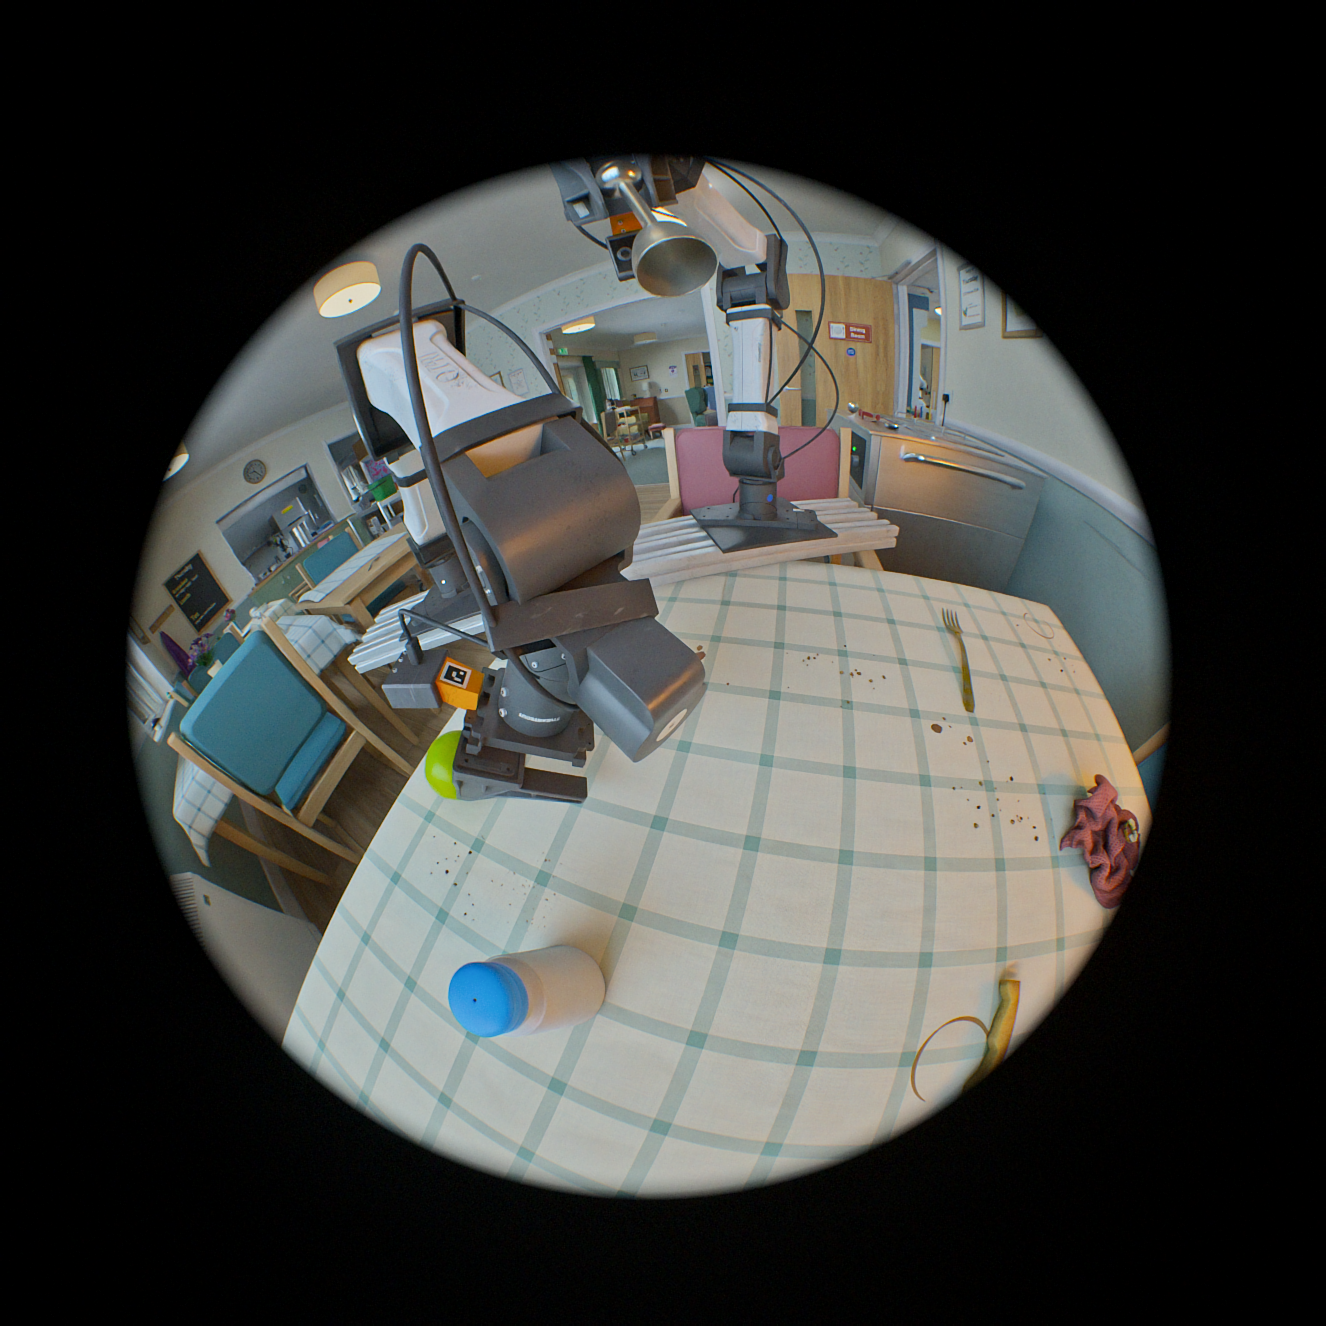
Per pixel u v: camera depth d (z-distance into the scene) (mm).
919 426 828
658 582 491
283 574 2418
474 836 266
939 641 328
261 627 1350
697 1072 121
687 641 399
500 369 2709
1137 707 260
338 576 1192
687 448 835
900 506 801
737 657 368
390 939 194
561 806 278
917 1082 72
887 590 410
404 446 197
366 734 929
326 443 2621
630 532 146
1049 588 620
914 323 1612
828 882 197
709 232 177
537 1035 146
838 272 1248
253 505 2051
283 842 1010
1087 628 454
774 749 283
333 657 901
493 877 237
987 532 704
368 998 150
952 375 903
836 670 330
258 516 3402
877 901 177
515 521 108
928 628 346
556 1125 93
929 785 223
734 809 253
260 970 261
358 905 215
